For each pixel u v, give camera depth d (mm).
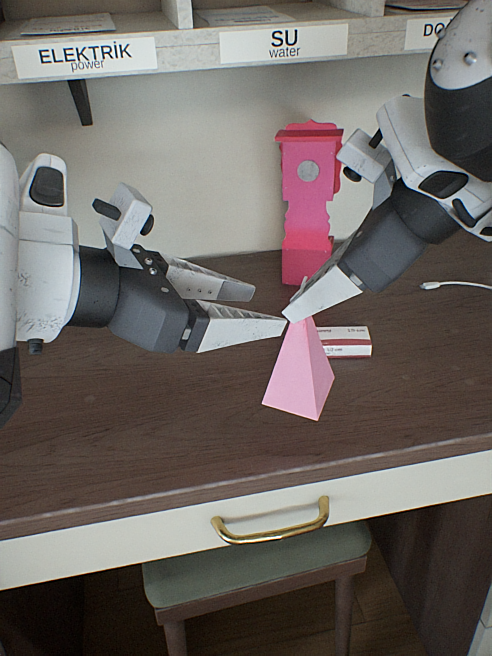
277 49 670
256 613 1280
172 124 923
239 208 1021
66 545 638
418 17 683
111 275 424
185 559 880
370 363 763
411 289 918
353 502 697
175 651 952
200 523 663
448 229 439
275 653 1206
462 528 962
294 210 874
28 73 633
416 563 1180
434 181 376
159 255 514
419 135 373
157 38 640
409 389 716
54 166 415
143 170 952
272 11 761
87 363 786
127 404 712
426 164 363
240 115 936
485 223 405
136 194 419
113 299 426
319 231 884
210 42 653
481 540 905
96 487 604
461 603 1005
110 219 423
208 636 1241
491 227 401
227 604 905
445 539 1031
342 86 944
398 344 796
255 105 933
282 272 936
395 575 1314
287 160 835
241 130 949
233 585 870
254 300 908
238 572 866
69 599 1164
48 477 618
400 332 820
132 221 411
